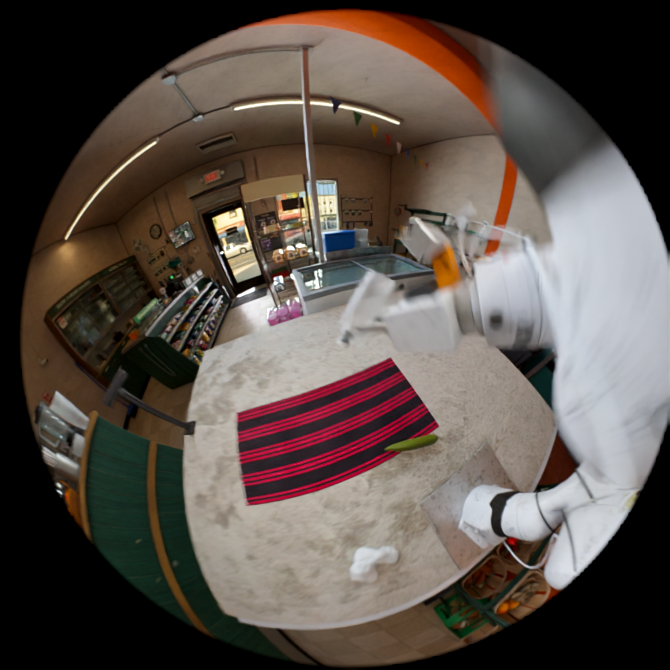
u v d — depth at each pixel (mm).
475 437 324
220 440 337
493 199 992
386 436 378
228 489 225
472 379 482
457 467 274
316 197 869
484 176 862
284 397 481
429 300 114
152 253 1138
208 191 1168
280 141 1064
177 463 358
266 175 1542
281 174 1648
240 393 482
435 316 110
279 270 3056
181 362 1056
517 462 207
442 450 322
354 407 453
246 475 273
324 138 1227
